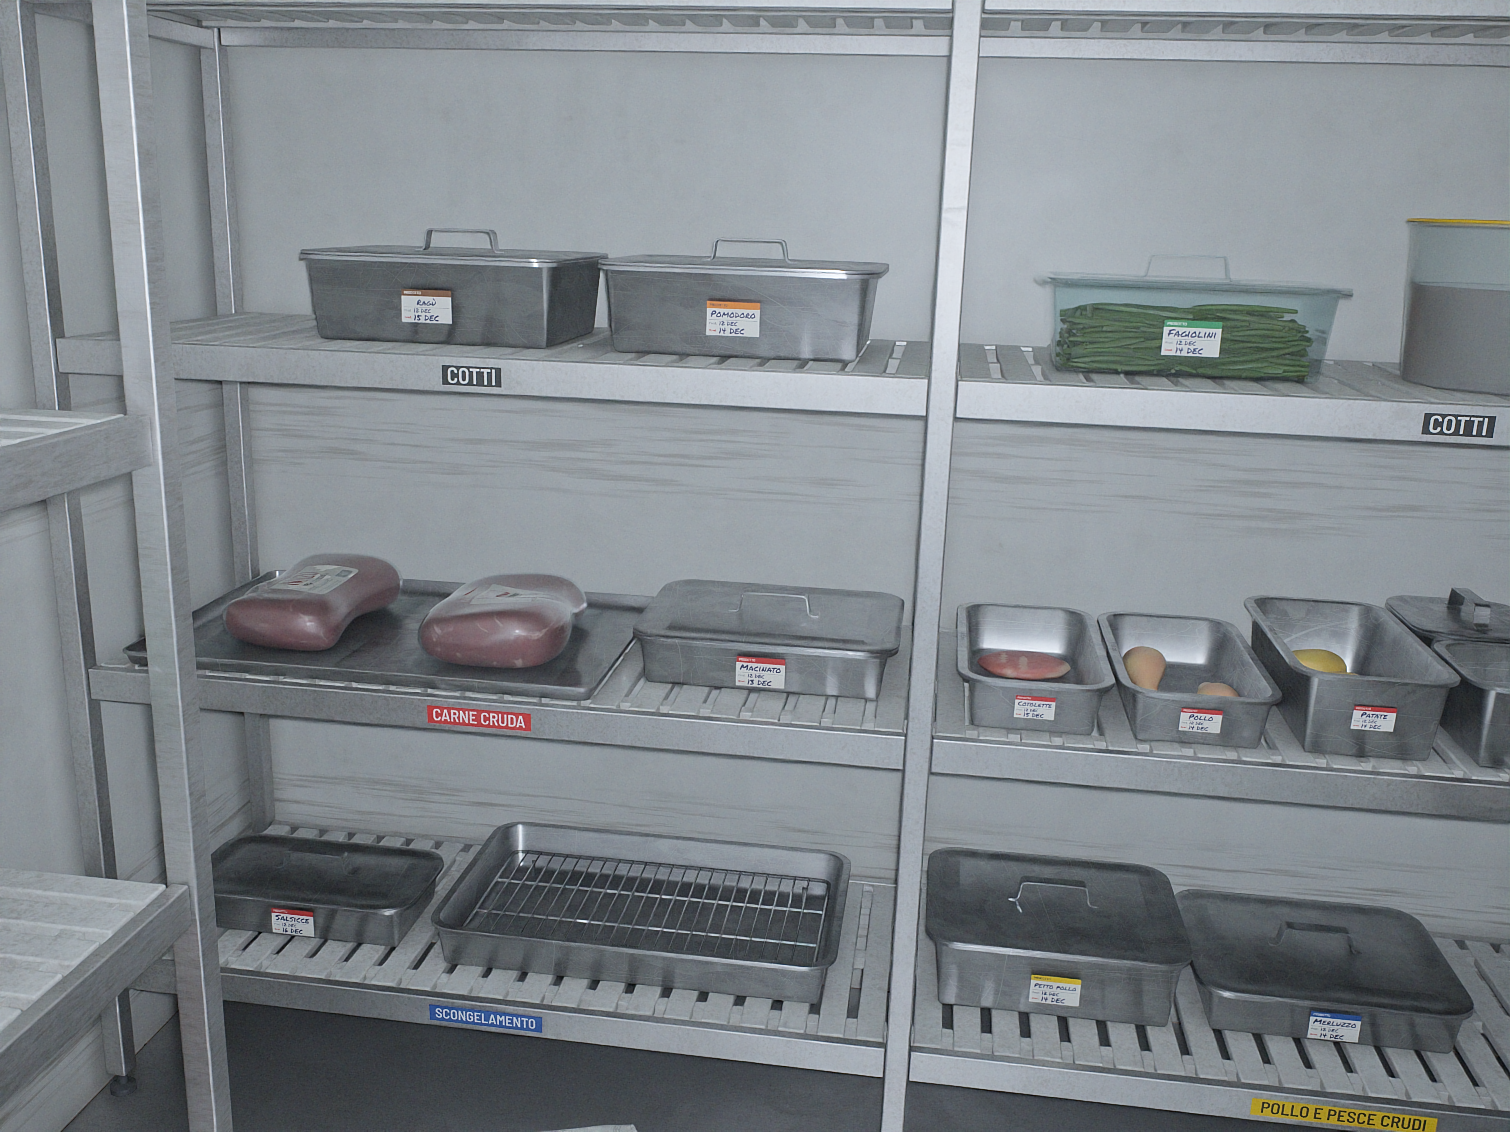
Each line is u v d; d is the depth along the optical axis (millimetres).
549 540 2004
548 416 1957
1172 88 1727
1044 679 1724
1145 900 1789
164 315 1049
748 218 1846
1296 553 1849
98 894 1130
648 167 1848
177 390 1891
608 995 1721
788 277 1512
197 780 1143
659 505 1966
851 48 1743
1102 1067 1606
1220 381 1508
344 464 2022
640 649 1795
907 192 1807
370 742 2132
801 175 1821
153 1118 1767
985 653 1819
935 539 1457
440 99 1867
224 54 1875
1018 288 1816
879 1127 1795
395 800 2151
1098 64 1733
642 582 1999
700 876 2007
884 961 1818
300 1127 1760
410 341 1607
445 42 1816
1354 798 1467
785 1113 1817
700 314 1541
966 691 1716
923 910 1954
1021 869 1861
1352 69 1691
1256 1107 1575
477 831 2144
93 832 1711
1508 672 1586
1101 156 1760
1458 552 1817
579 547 2000
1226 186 1747
